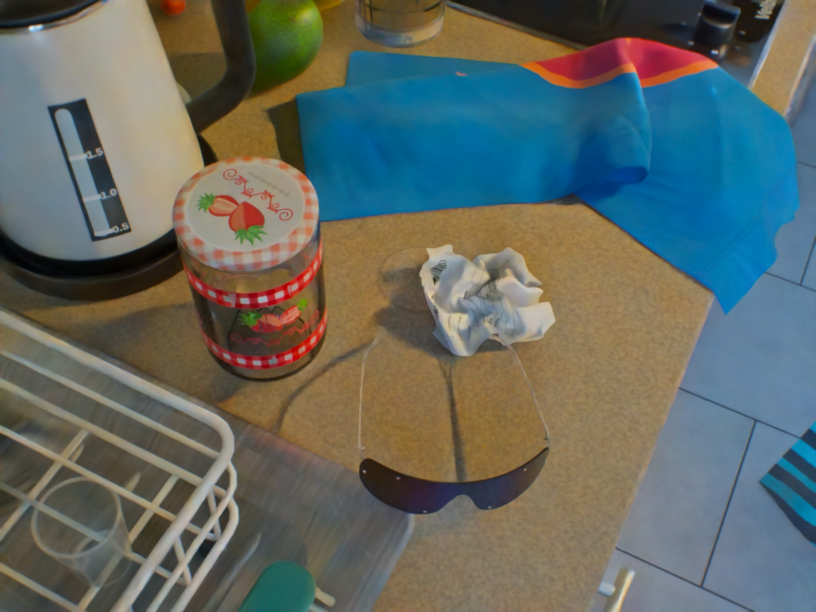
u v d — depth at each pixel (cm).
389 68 83.3
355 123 76.5
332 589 55.8
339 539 57.7
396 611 55.4
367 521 58.4
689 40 86.4
